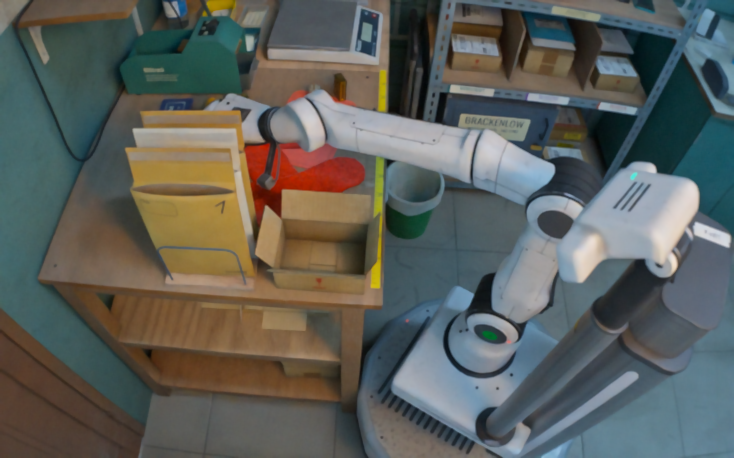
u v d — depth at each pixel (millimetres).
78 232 999
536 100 1662
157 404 1596
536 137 1845
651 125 1765
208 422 1579
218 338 1242
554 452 1316
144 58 1126
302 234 994
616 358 733
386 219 1977
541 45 1586
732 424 1602
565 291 1892
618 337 710
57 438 1036
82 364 1148
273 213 935
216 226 817
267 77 1270
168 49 1224
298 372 1508
